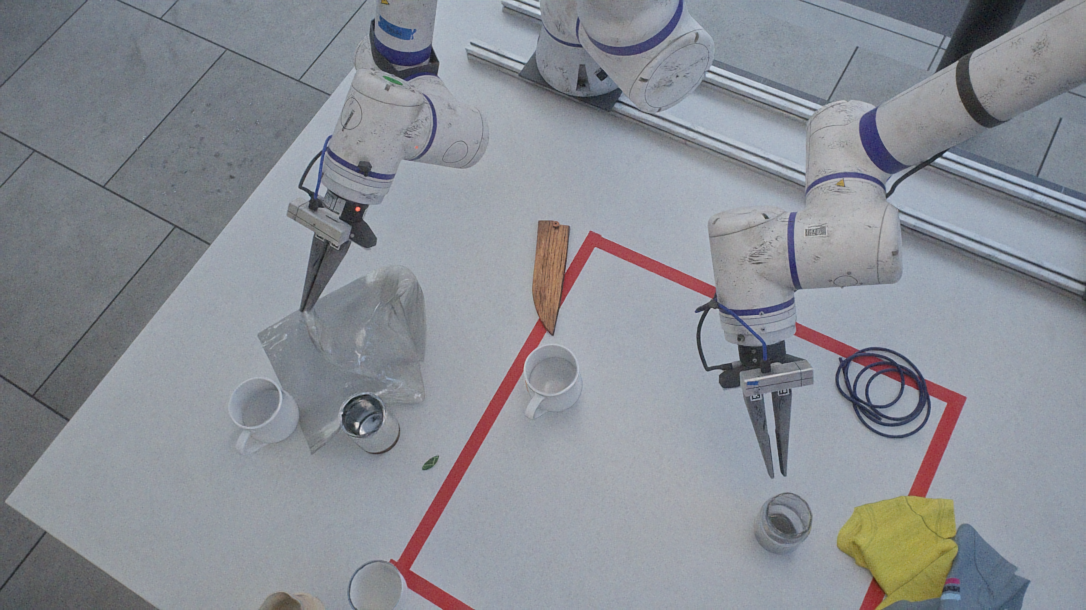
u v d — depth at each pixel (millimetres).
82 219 2580
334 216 1204
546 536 1315
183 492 1394
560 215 1560
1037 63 896
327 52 2785
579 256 1519
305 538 1345
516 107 1674
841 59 2600
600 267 1507
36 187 2647
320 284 1284
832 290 1451
